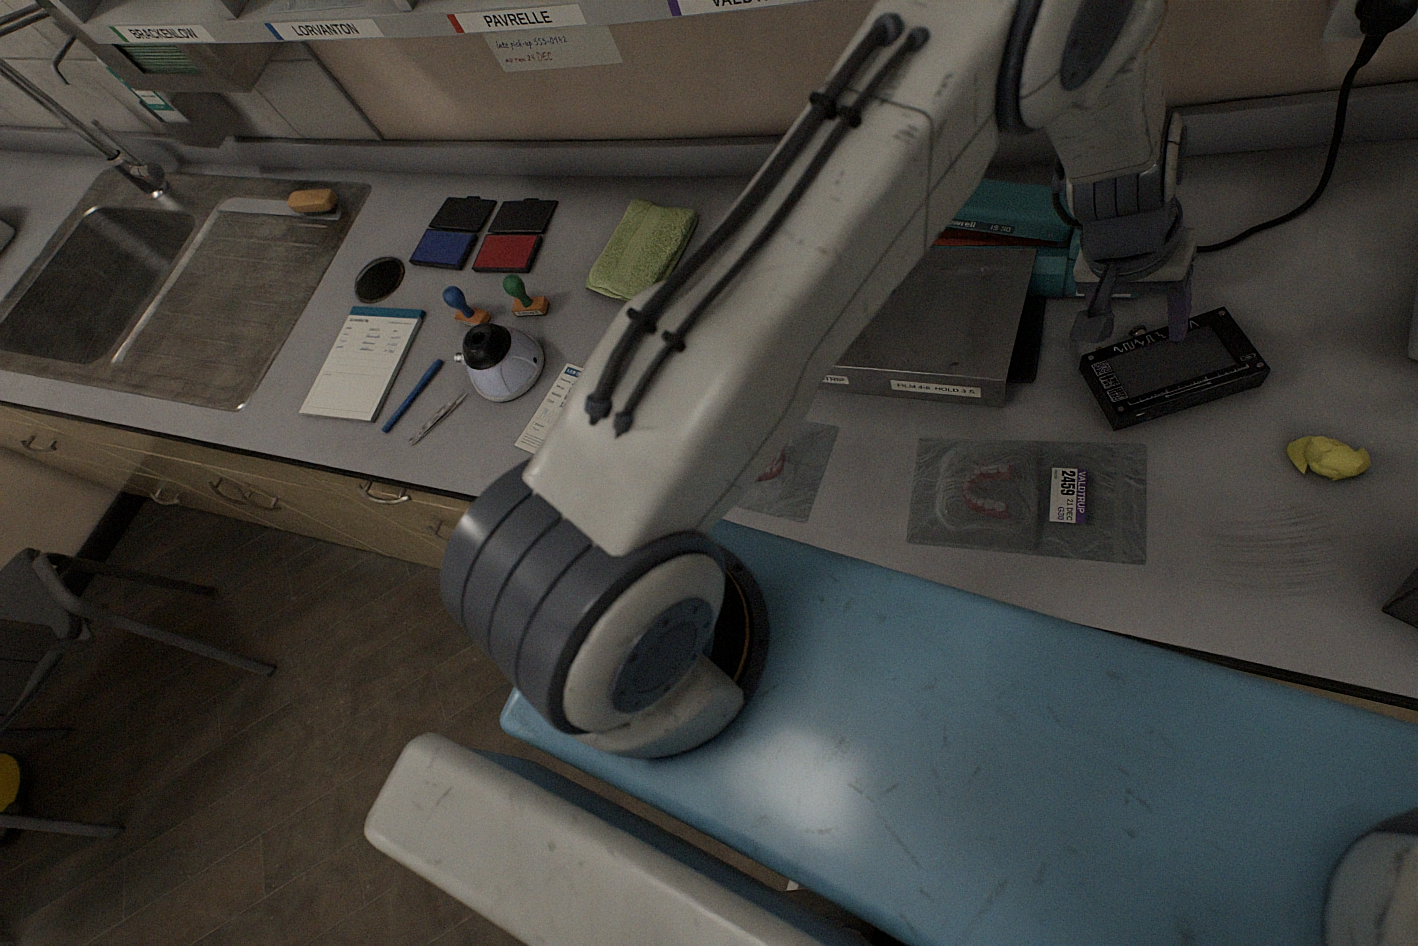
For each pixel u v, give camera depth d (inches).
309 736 81.56
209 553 97.62
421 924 69.48
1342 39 30.21
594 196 49.09
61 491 97.82
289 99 54.50
